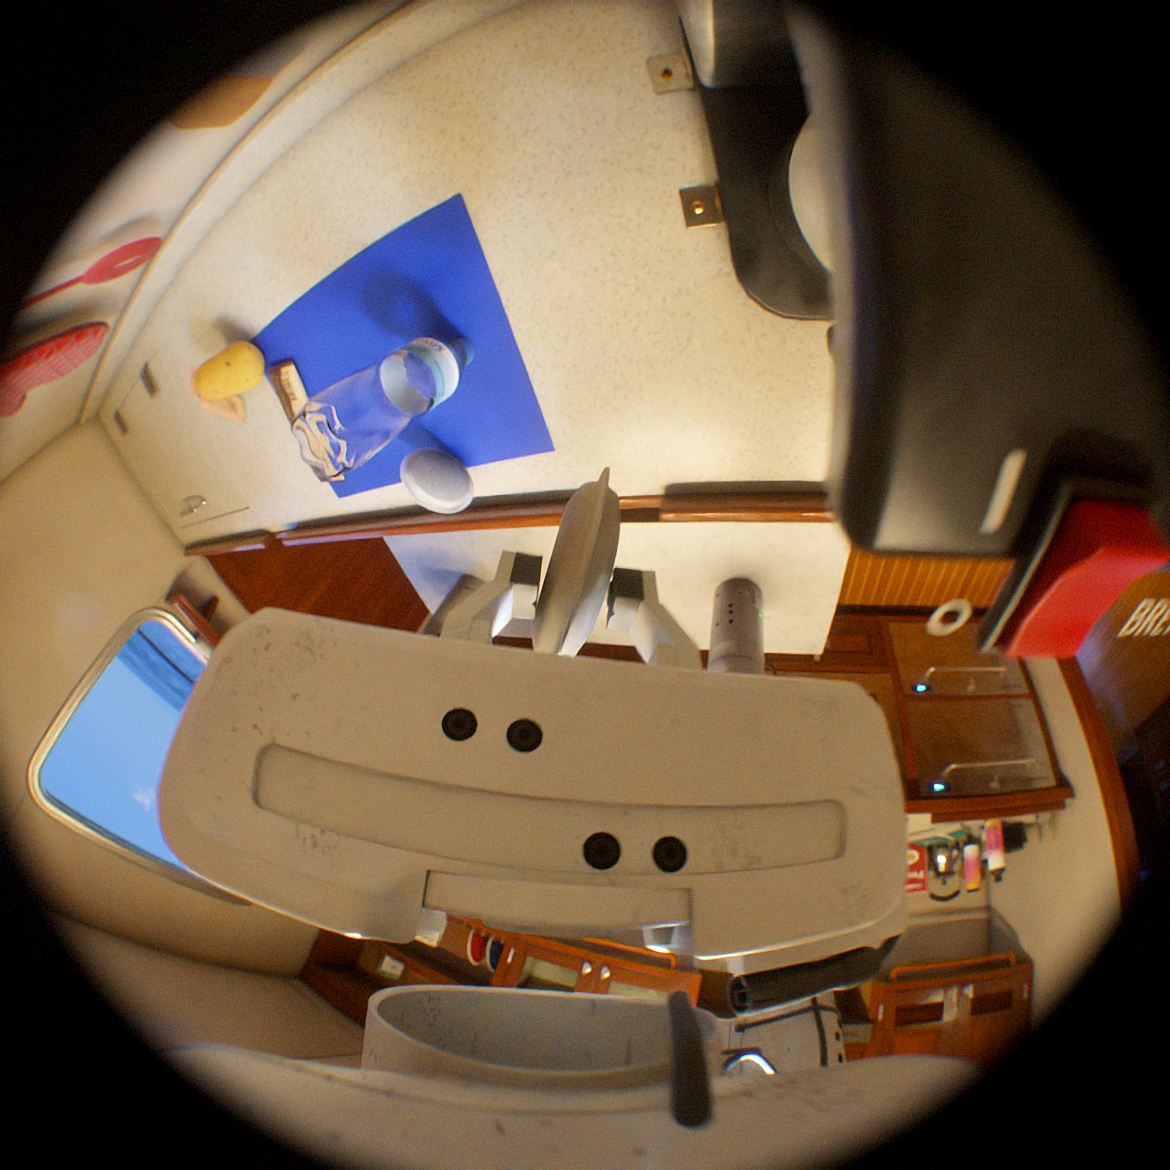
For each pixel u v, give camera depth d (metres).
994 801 0.787
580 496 0.147
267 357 0.413
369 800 0.076
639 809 0.085
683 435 0.381
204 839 0.052
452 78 0.174
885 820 0.084
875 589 1.460
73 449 0.552
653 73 0.157
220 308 0.365
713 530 0.663
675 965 1.010
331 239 0.295
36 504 0.473
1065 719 0.784
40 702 0.478
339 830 0.070
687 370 0.335
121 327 0.336
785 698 0.107
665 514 0.413
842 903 0.069
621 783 0.086
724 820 0.085
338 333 0.375
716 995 1.055
